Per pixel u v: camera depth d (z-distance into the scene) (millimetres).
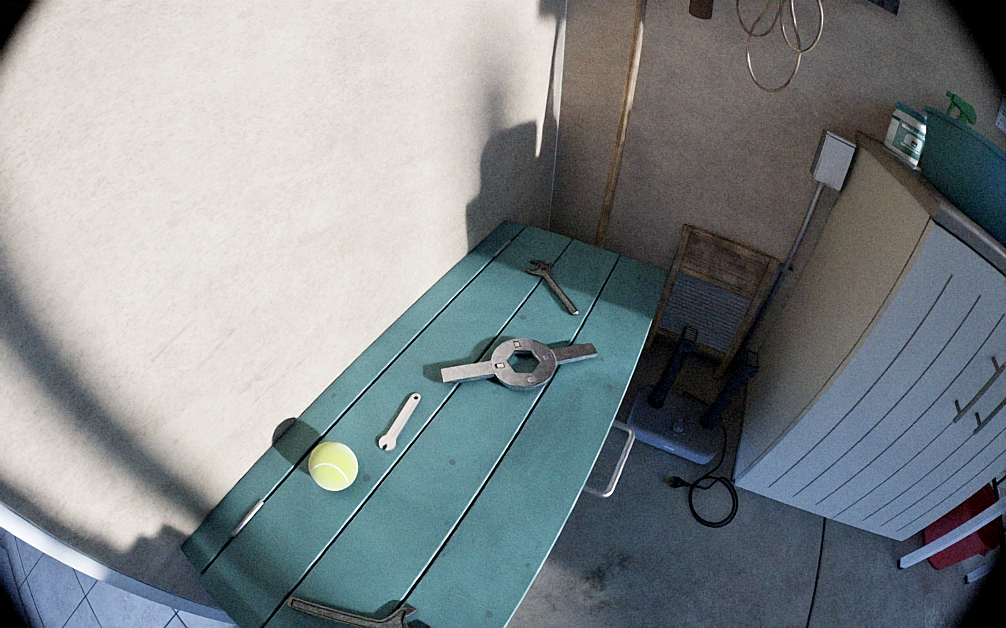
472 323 713
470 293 772
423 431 553
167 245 295
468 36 567
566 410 581
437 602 378
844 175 646
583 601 733
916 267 359
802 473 717
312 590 372
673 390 1172
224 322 392
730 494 901
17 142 116
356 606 365
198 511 405
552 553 825
